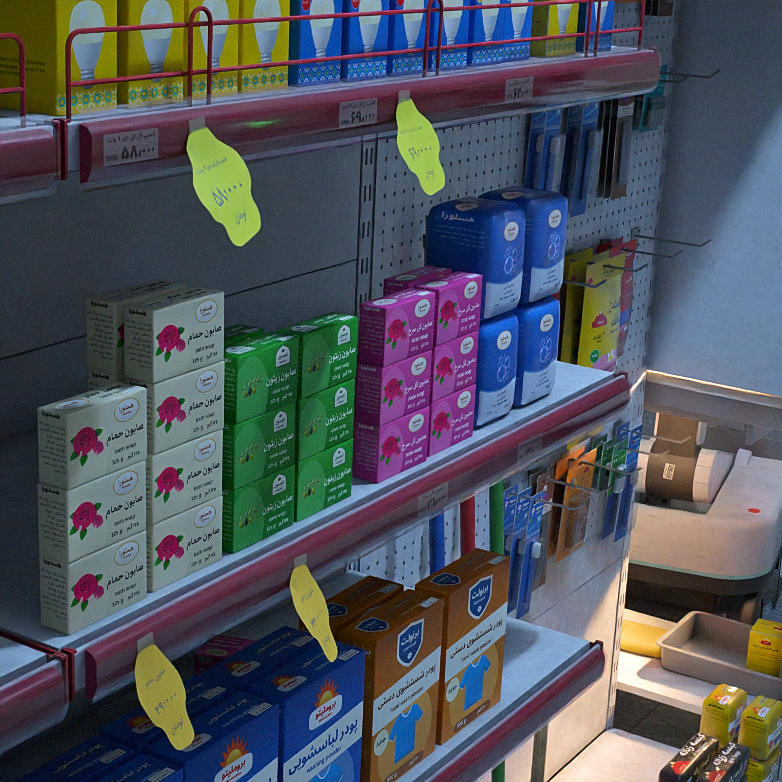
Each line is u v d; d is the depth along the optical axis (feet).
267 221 6.603
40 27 3.714
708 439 15.851
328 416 4.971
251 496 4.704
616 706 12.278
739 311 9.911
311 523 4.951
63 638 4.114
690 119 9.806
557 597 9.854
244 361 4.544
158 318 4.195
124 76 3.847
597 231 9.276
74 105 3.789
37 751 5.940
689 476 12.829
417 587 6.007
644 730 11.936
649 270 10.032
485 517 8.776
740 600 14.275
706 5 9.593
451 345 5.553
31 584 4.420
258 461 4.698
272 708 5.047
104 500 4.141
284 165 6.627
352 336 5.004
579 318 8.862
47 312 5.622
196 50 4.121
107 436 4.102
